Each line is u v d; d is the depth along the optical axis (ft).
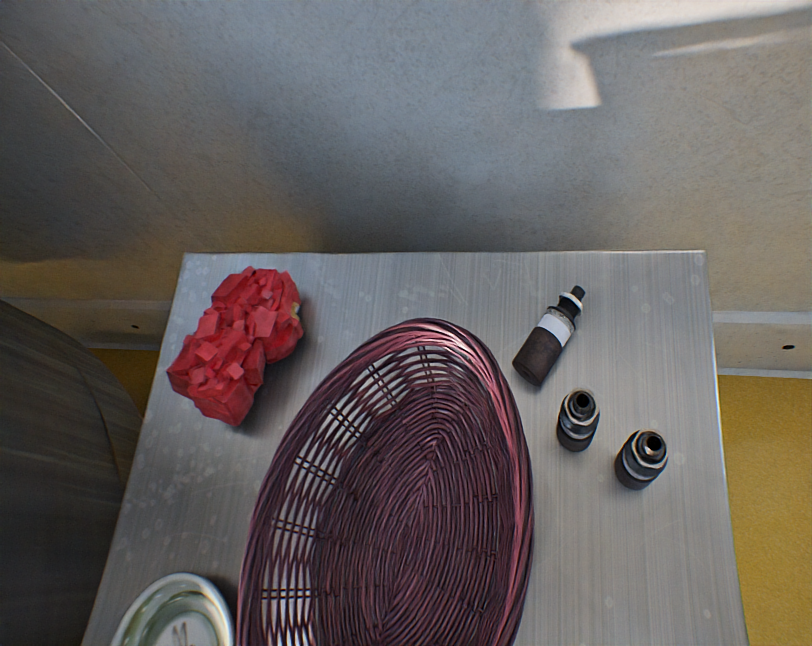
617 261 1.455
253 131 1.990
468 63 1.621
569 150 1.887
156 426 1.579
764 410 3.093
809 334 2.734
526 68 1.614
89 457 2.174
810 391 3.082
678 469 1.267
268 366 1.567
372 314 1.553
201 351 1.418
